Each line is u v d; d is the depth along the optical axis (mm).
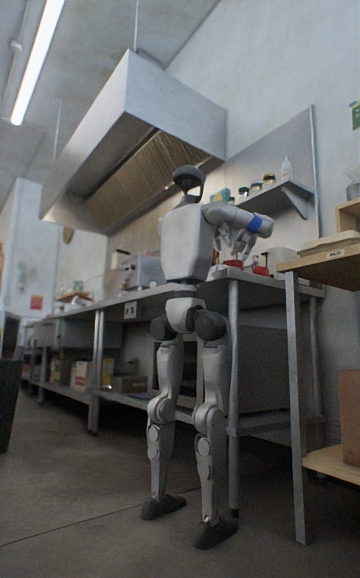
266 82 2250
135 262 2333
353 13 1790
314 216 1790
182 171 1295
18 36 3238
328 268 1143
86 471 1560
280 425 1343
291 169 1792
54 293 5879
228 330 1154
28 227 5806
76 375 2860
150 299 1861
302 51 2034
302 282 1631
